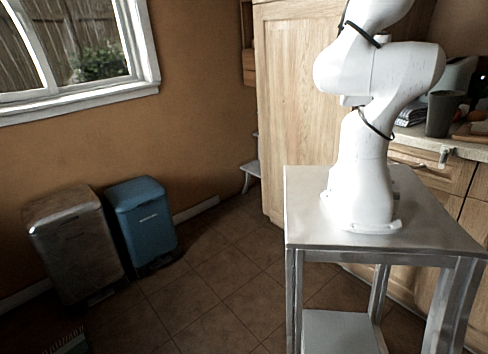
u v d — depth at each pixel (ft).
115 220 5.368
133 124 5.760
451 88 3.836
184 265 5.945
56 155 5.080
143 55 5.565
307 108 4.628
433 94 3.201
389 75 1.918
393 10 1.879
